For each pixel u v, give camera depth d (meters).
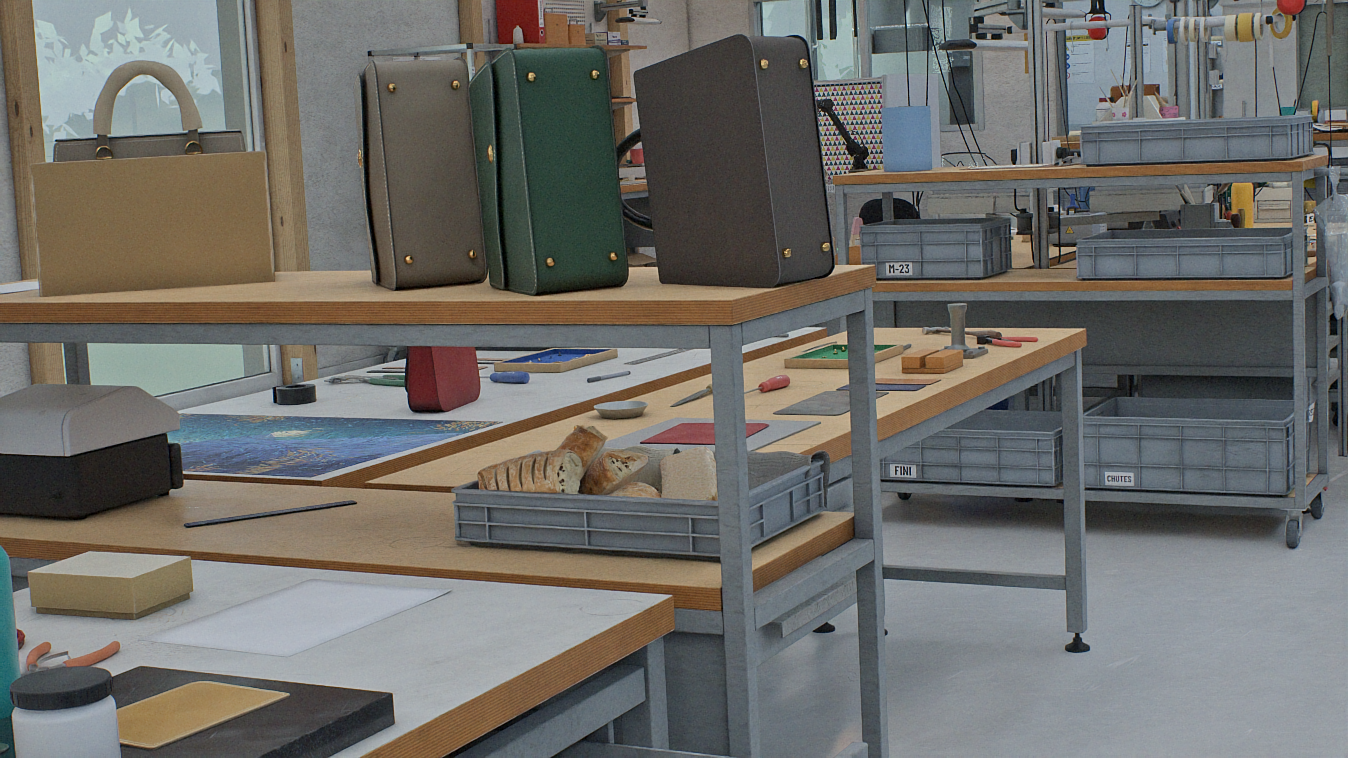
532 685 1.978
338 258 10.623
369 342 2.446
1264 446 5.647
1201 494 5.746
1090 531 5.977
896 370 4.058
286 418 3.800
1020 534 5.985
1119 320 6.179
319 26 10.442
